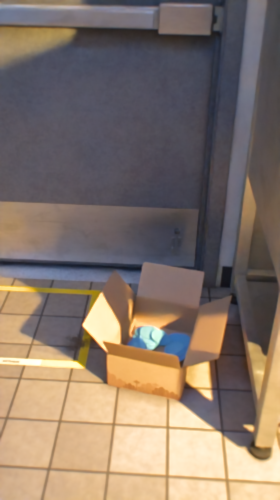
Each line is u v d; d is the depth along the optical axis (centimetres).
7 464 143.0
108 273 220.3
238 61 167.7
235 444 149.6
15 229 216.9
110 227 213.7
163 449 147.8
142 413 158.5
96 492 136.4
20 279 216.6
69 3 171.6
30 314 197.5
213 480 139.8
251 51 167.1
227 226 199.9
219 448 148.4
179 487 137.9
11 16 168.4
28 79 185.1
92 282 215.5
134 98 186.3
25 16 168.2
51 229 215.9
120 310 175.6
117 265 223.2
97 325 163.3
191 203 206.2
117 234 215.2
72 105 188.9
